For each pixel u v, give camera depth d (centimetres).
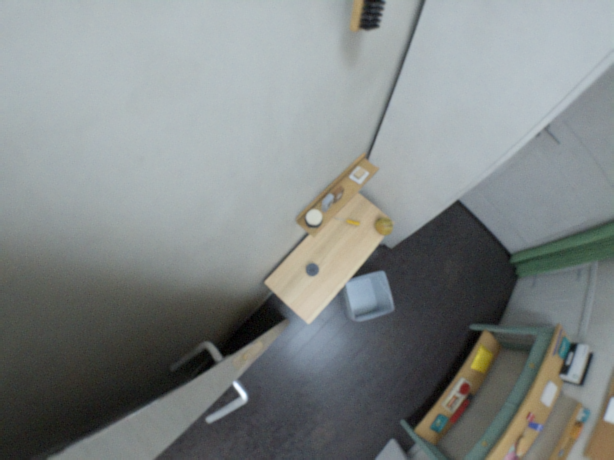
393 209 109.2
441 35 31.4
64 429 26.0
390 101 60.1
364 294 145.0
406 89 52.2
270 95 27.1
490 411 86.6
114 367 37.8
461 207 164.6
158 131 18.3
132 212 22.3
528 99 27.6
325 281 101.1
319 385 130.1
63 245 15.2
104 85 10.2
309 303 98.4
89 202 16.0
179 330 59.7
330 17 21.0
